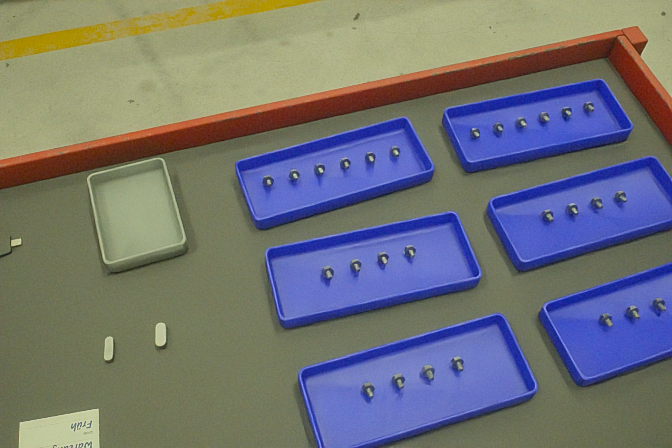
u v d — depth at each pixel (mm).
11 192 795
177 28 2165
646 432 664
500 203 791
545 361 700
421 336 688
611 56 926
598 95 891
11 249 752
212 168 820
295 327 714
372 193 792
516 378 687
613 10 2256
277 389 678
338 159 827
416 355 697
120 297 727
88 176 783
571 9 2254
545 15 2236
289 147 811
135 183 802
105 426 655
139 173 806
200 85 2039
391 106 878
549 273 754
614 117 870
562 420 668
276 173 814
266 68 2082
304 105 836
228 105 2000
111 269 733
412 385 680
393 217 789
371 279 742
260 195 797
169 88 2030
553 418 669
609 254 769
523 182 819
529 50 887
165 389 676
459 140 823
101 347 697
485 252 767
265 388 678
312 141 817
